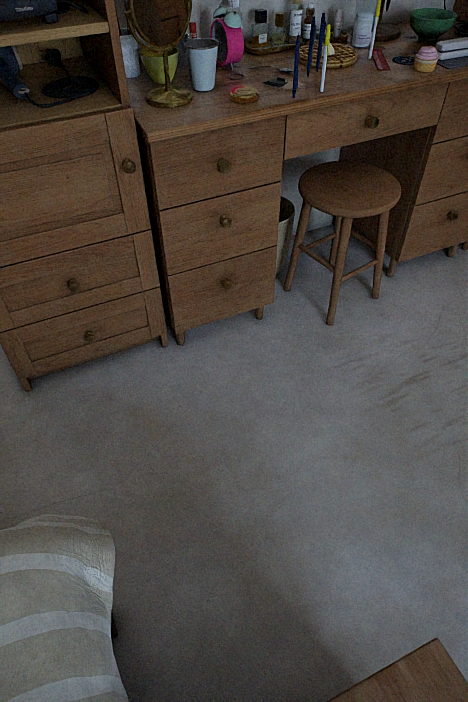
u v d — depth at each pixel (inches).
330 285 75.27
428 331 68.19
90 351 60.60
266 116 47.04
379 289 71.85
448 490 51.97
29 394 61.60
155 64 49.36
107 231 50.58
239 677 40.84
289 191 77.94
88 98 44.94
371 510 50.58
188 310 60.95
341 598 44.88
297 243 67.88
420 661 26.27
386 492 51.91
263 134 49.03
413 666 26.11
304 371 63.53
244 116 46.11
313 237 84.05
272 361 64.80
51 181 44.93
